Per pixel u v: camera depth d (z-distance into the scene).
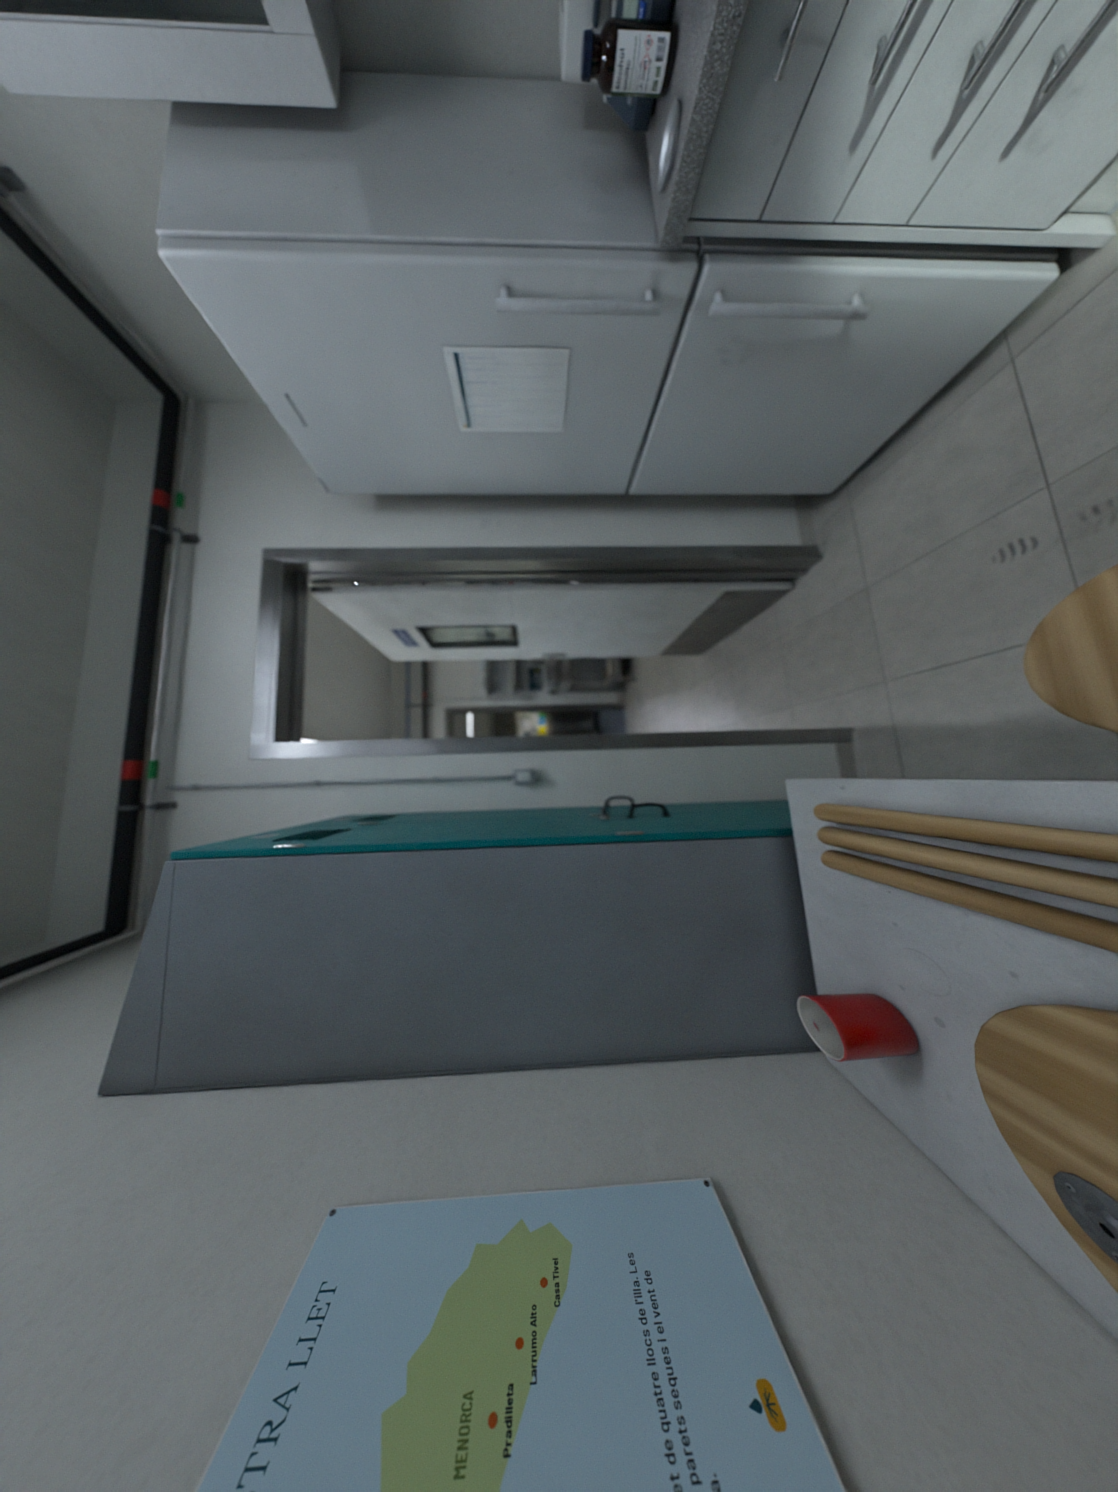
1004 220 0.688
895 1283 0.334
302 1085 0.574
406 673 4.589
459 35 0.747
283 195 0.712
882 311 0.808
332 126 0.742
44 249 1.025
